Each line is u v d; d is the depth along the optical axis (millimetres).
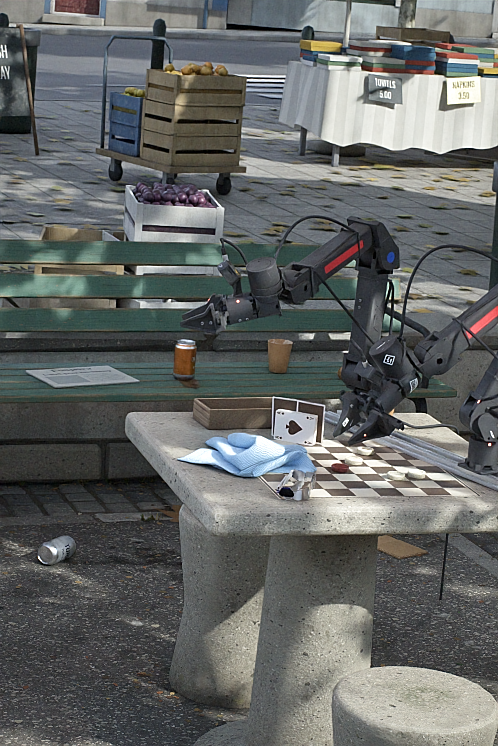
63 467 6224
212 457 3887
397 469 3935
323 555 3941
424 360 3788
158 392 5636
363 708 3476
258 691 4070
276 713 4028
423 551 5802
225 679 4541
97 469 6268
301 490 3652
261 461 3792
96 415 6227
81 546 5621
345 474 3868
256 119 18534
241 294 3914
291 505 3632
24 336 6075
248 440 3862
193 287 6086
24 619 5007
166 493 6212
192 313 3978
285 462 3844
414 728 3413
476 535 6033
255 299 3905
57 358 6133
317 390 5819
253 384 5829
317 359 6458
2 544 5582
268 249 6186
